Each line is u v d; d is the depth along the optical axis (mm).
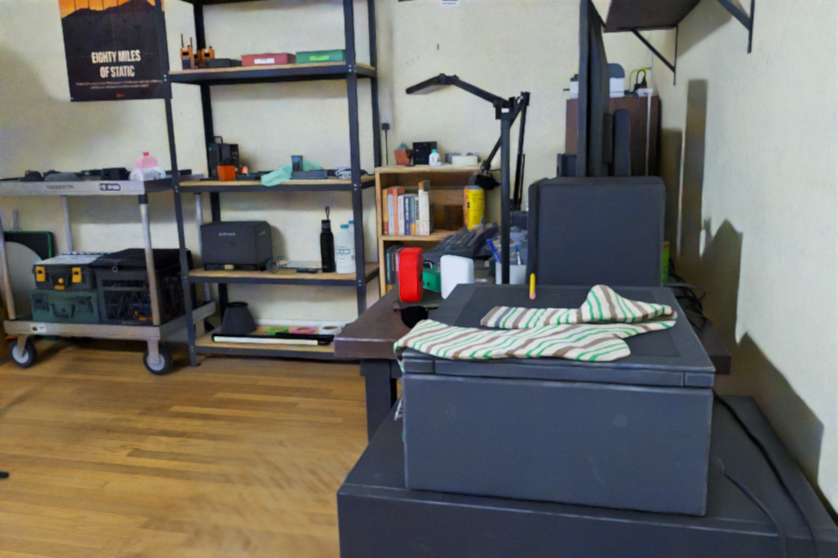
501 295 1040
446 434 792
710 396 715
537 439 768
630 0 1689
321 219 3486
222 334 3377
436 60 3192
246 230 3258
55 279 3438
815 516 748
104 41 3553
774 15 1076
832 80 825
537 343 758
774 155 1061
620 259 1134
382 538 826
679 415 726
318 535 1934
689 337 810
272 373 3266
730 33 1388
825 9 853
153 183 3114
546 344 751
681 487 742
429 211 3056
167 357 3241
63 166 3766
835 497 789
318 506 2085
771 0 1095
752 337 1169
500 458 783
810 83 903
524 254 1750
